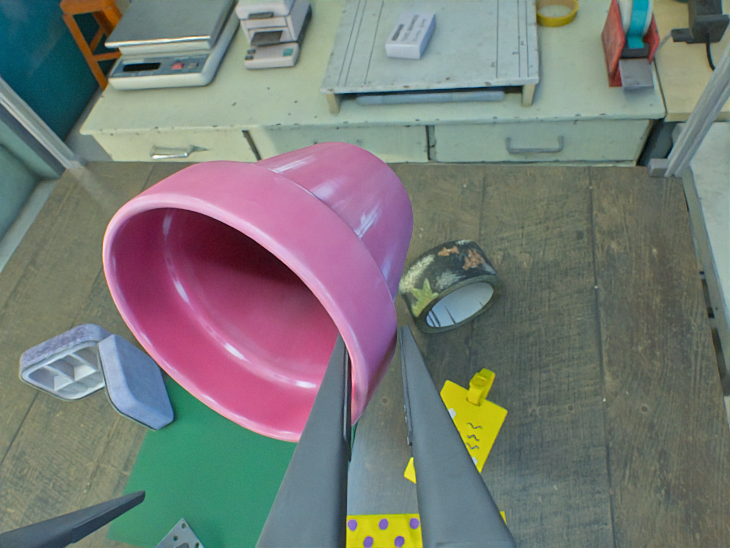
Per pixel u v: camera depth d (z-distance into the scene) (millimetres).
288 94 1052
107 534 520
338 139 1023
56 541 339
